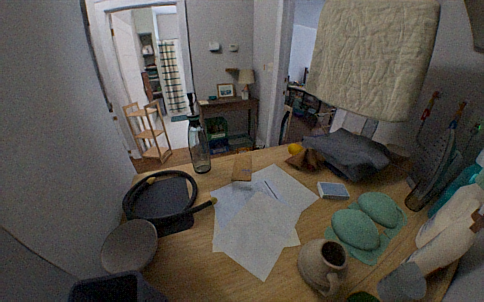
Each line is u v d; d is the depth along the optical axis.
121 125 1.882
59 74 0.202
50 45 0.165
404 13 0.233
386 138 0.721
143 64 3.094
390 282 0.229
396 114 0.349
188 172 0.549
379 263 0.268
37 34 0.128
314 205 0.421
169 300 0.230
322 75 0.576
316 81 0.617
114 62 1.445
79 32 0.247
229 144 2.368
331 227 0.359
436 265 0.164
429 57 0.234
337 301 0.223
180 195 0.450
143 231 0.319
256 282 0.265
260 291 0.251
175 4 1.367
